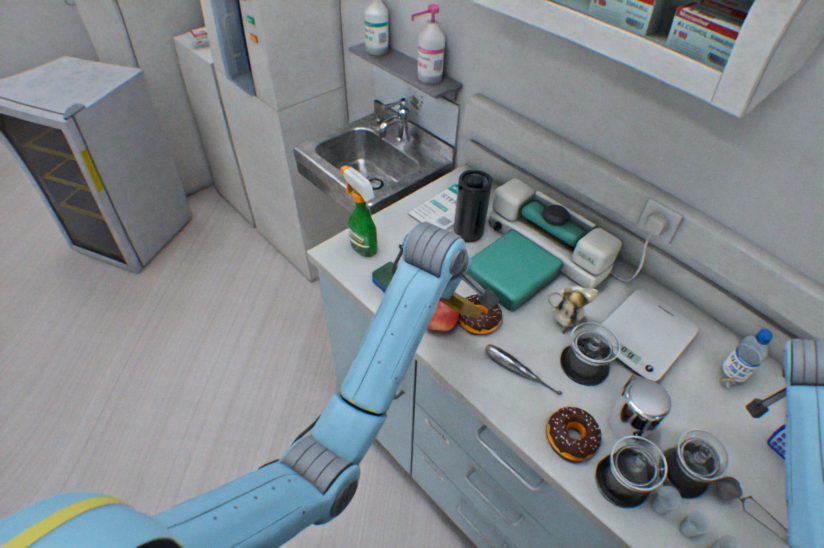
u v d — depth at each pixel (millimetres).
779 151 915
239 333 2200
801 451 619
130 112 2066
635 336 1129
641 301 1200
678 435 987
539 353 1109
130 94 2034
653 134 1104
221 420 1922
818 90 820
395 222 1384
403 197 1559
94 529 332
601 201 1239
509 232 1302
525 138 1317
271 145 1932
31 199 2761
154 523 385
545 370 1080
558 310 1131
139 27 2114
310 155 1626
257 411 1955
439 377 1074
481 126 1413
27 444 1795
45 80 1984
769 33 571
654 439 981
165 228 2495
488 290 764
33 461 1753
